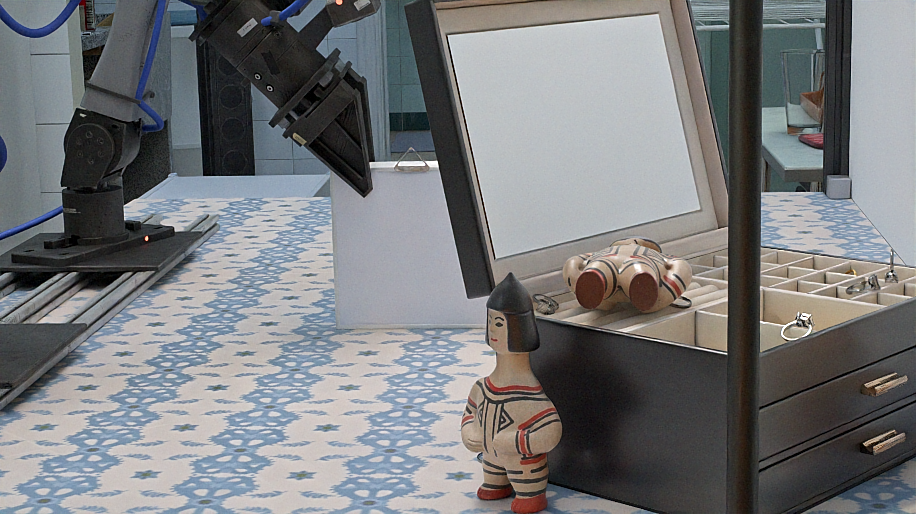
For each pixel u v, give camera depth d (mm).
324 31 1506
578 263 1153
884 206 1915
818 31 4694
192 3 1518
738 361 946
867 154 2040
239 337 1547
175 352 1500
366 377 1403
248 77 1517
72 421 1301
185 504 1111
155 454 1216
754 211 930
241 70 1515
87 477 1170
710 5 4577
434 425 1267
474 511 1084
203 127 4275
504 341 1070
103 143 1780
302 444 1230
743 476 959
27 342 1440
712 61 5689
